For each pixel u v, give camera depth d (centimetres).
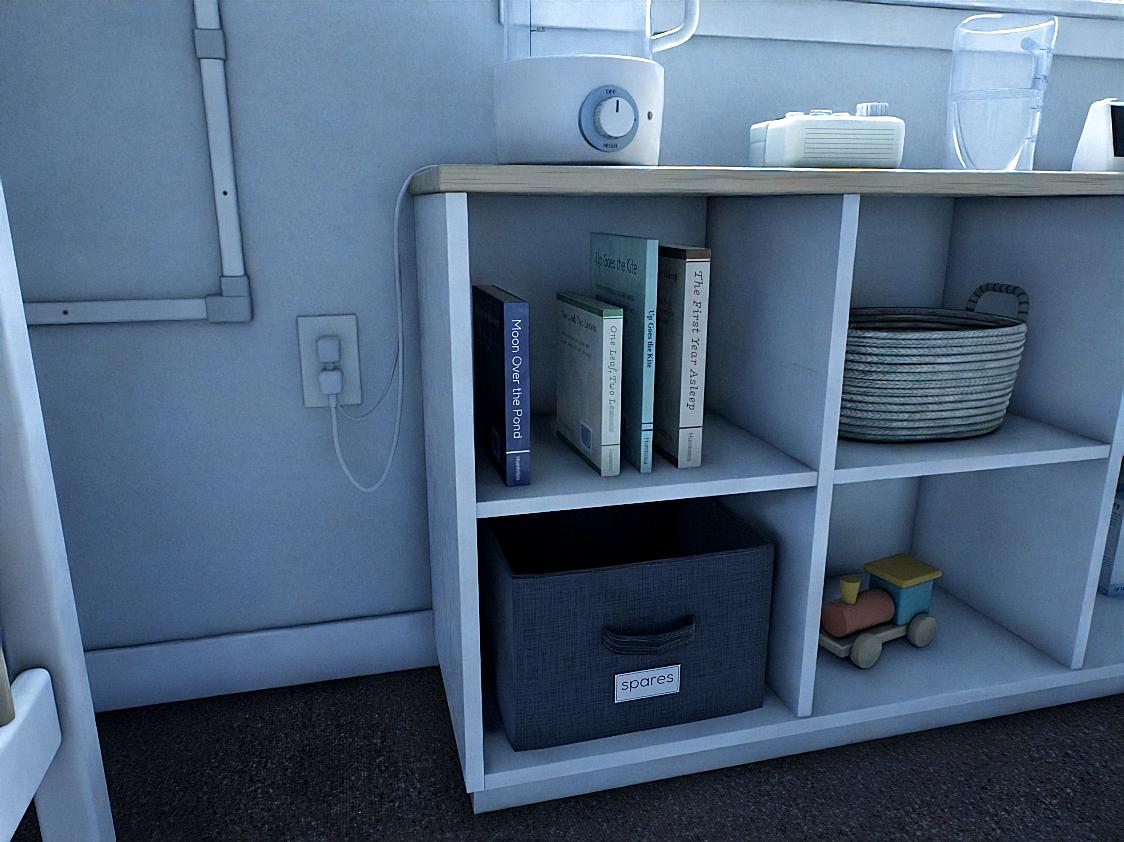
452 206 67.0
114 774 92.0
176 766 93.3
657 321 86.8
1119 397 91.5
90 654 100.8
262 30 89.3
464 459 72.8
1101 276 92.7
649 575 84.4
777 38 103.1
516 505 75.9
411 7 92.5
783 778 91.4
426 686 108.8
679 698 89.2
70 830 68.6
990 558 112.1
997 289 101.7
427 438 99.6
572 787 88.3
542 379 105.3
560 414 94.3
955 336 88.9
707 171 71.4
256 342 97.4
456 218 67.3
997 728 100.1
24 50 84.2
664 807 87.0
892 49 108.6
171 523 100.3
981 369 91.3
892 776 91.7
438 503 91.1
